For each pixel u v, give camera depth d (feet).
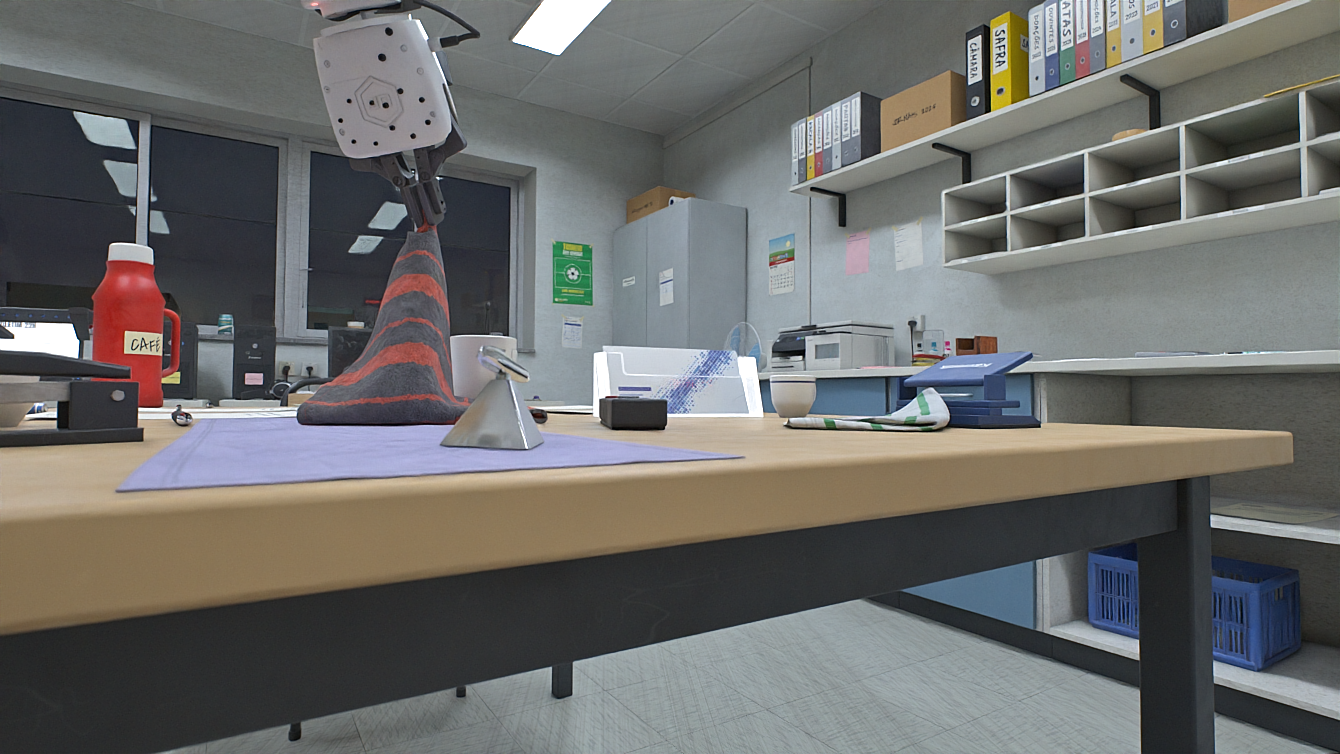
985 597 7.031
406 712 5.462
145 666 0.708
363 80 1.853
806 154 10.827
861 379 8.492
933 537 1.390
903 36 10.389
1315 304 6.340
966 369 2.181
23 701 0.658
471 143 13.779
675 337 12.961
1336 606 6.080
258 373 10.318
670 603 1.050
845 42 11.393
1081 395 6.946
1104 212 7.235
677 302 12.928
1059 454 1.295
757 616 1.141
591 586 0.980
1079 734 5.164
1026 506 1.571
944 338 9.678
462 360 2.516
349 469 0.758
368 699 0.820
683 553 1.065
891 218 10.512
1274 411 6.472
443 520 0.684
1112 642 6.149
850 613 8.032
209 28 11.464
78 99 11.105
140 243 11.499
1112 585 6.410
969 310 9.355
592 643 0.979
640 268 14.149
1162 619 2.013
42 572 0.524
